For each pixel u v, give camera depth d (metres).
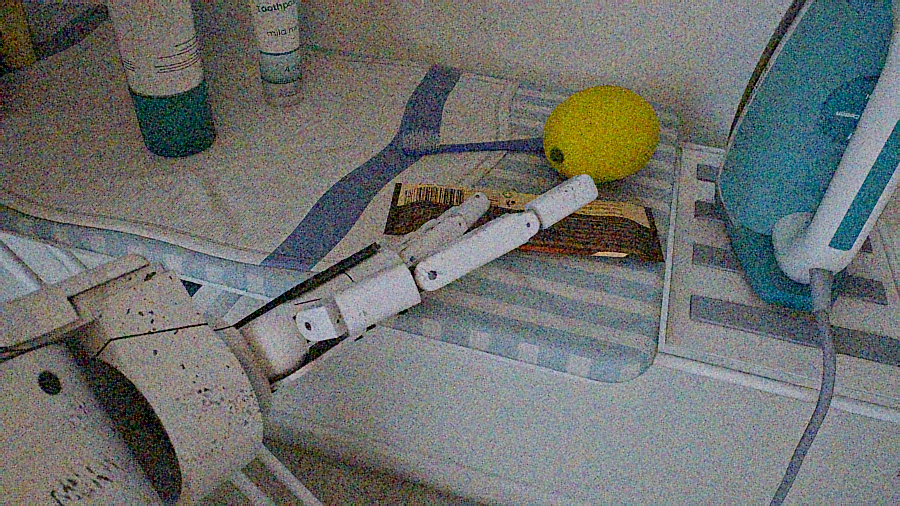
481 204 0.384
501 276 0.441
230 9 0.819
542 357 0.399
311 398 1.262
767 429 0.965
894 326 0.450
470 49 0.757
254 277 0.437
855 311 0.460
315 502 1.024
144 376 0.229
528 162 0.552
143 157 0.534
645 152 0.497
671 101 0.724
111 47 0.694
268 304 0.295
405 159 0.547
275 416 1.323
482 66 0.765
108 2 0.463
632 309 0.422
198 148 0.537
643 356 0.394
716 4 0.654
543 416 1.094
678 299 0.462
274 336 0.262
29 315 0.212
